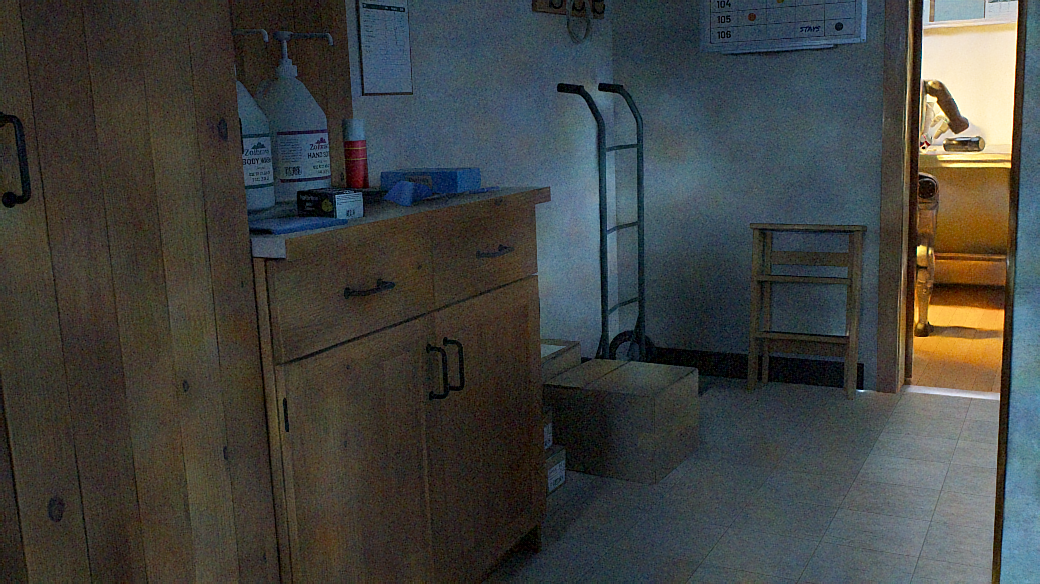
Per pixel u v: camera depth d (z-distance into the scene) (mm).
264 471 1668
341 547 1809
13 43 1238
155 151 1438
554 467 2913
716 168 3909
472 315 2152
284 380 1642
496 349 2268
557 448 2947
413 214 1884
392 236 1828
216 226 1547
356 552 1849
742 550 2502
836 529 2600
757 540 2555
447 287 2059
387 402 1910
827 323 3817
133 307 1417
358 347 1809
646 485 2947
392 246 1884
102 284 1370
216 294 1554
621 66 4015
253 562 1656
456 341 2045
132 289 1414
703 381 3994
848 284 3625
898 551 2463
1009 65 5198
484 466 2247
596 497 2873
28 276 1272
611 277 4129
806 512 2712
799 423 3442
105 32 1354
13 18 1236
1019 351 1436
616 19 3990
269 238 1605
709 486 2920
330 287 1731
